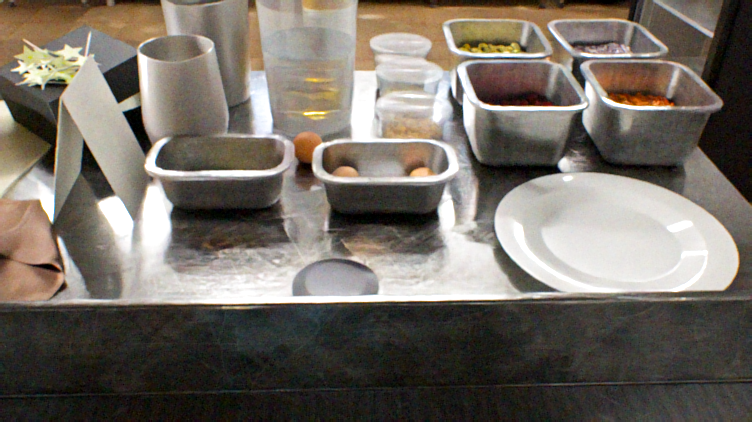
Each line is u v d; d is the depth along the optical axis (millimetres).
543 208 861
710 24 2360
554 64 1026
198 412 603
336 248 806
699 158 1003
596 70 1043
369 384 627
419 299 580
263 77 1221
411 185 824
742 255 809
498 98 1058
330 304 575
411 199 838
